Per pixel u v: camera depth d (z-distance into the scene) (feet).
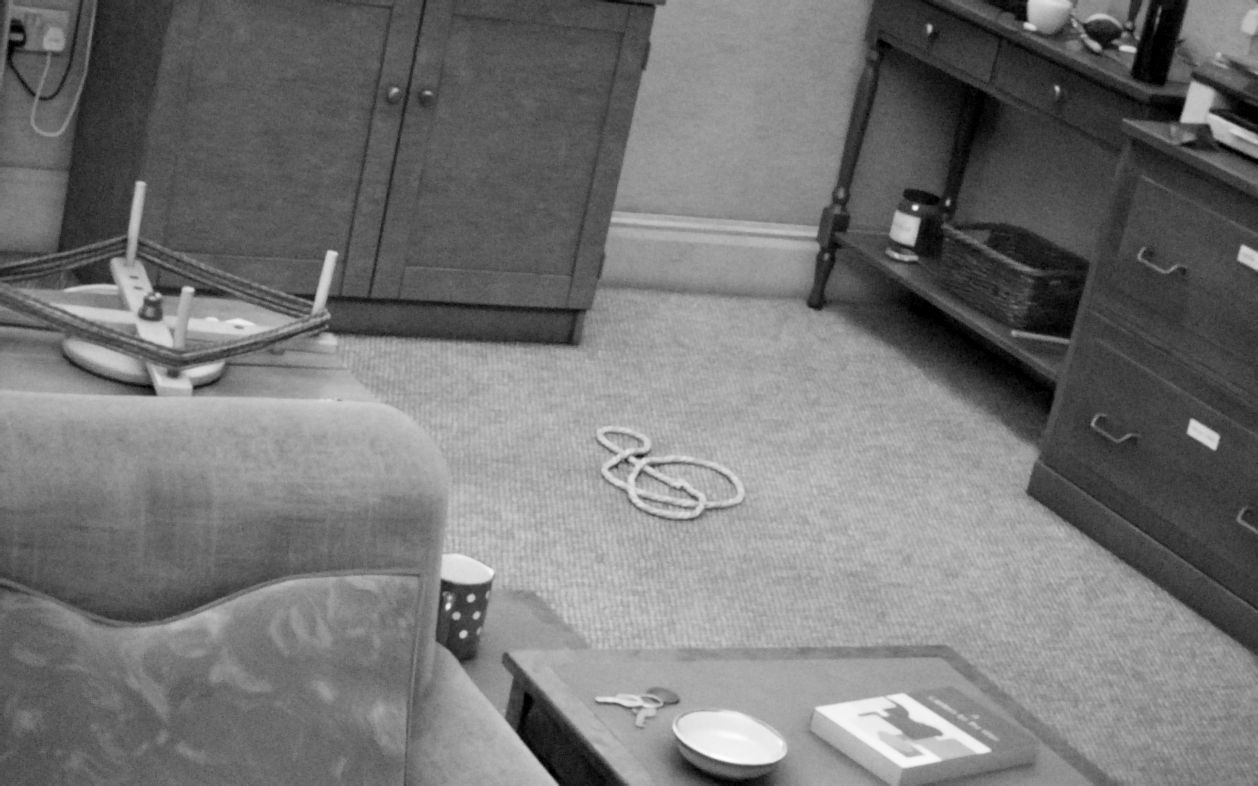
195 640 7.465
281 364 9.340
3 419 7.504
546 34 17.721
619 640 14.141
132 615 7.551
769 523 16.246
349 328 17.976
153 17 16.745
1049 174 20.348
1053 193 20.299
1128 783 13.775
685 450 17.174
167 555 7.590
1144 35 17.591
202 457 7.710
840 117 20.723
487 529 15.217
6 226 18.052
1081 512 17.279
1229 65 16.899
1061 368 18.174
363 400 9.170
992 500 17.499
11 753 7.152
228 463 7.732
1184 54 19.076
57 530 7.411
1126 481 16.921
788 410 18.383
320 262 17.591
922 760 8.799
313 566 7.806
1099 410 17.169
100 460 7.558
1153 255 16.767
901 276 19.872
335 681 7.528
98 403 7.753
